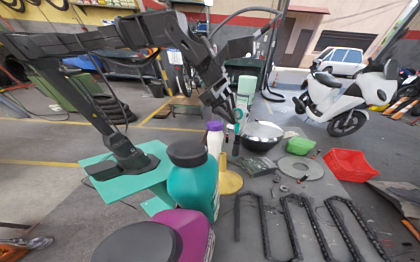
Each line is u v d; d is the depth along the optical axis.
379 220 1.238
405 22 3.184
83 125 2.187
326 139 2.304
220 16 3.217
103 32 0.220
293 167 0.451
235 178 0.359
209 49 0.229
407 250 1.060
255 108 3.225
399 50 3.624
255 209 0.336
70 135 1.958
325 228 0.310
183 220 0.102
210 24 3.338
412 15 3.064
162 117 2.477
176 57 1.835
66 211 1.134
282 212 0.333
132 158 0.536
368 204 1.362
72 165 1.524
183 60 2.016
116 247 0.064
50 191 1.265
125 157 0.533
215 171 0.167
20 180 1.336
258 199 0.358
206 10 2.964
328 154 1.784
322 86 2.227
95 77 4.503
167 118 2.553
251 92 0.442
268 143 0.422
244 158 0.482
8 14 3.278
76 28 3.492
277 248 0.274
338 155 1.815
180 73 2.017
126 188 0.524
